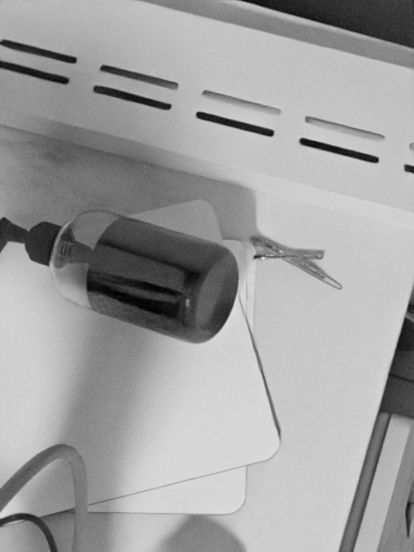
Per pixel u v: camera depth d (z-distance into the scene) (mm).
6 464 950
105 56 1040
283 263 1016
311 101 1029
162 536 942
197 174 1037
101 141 1030
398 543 1613
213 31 1049
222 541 941
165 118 1022
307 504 951
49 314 990
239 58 1041
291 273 1013
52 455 685
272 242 1022
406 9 1303
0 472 948
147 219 1018
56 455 691
